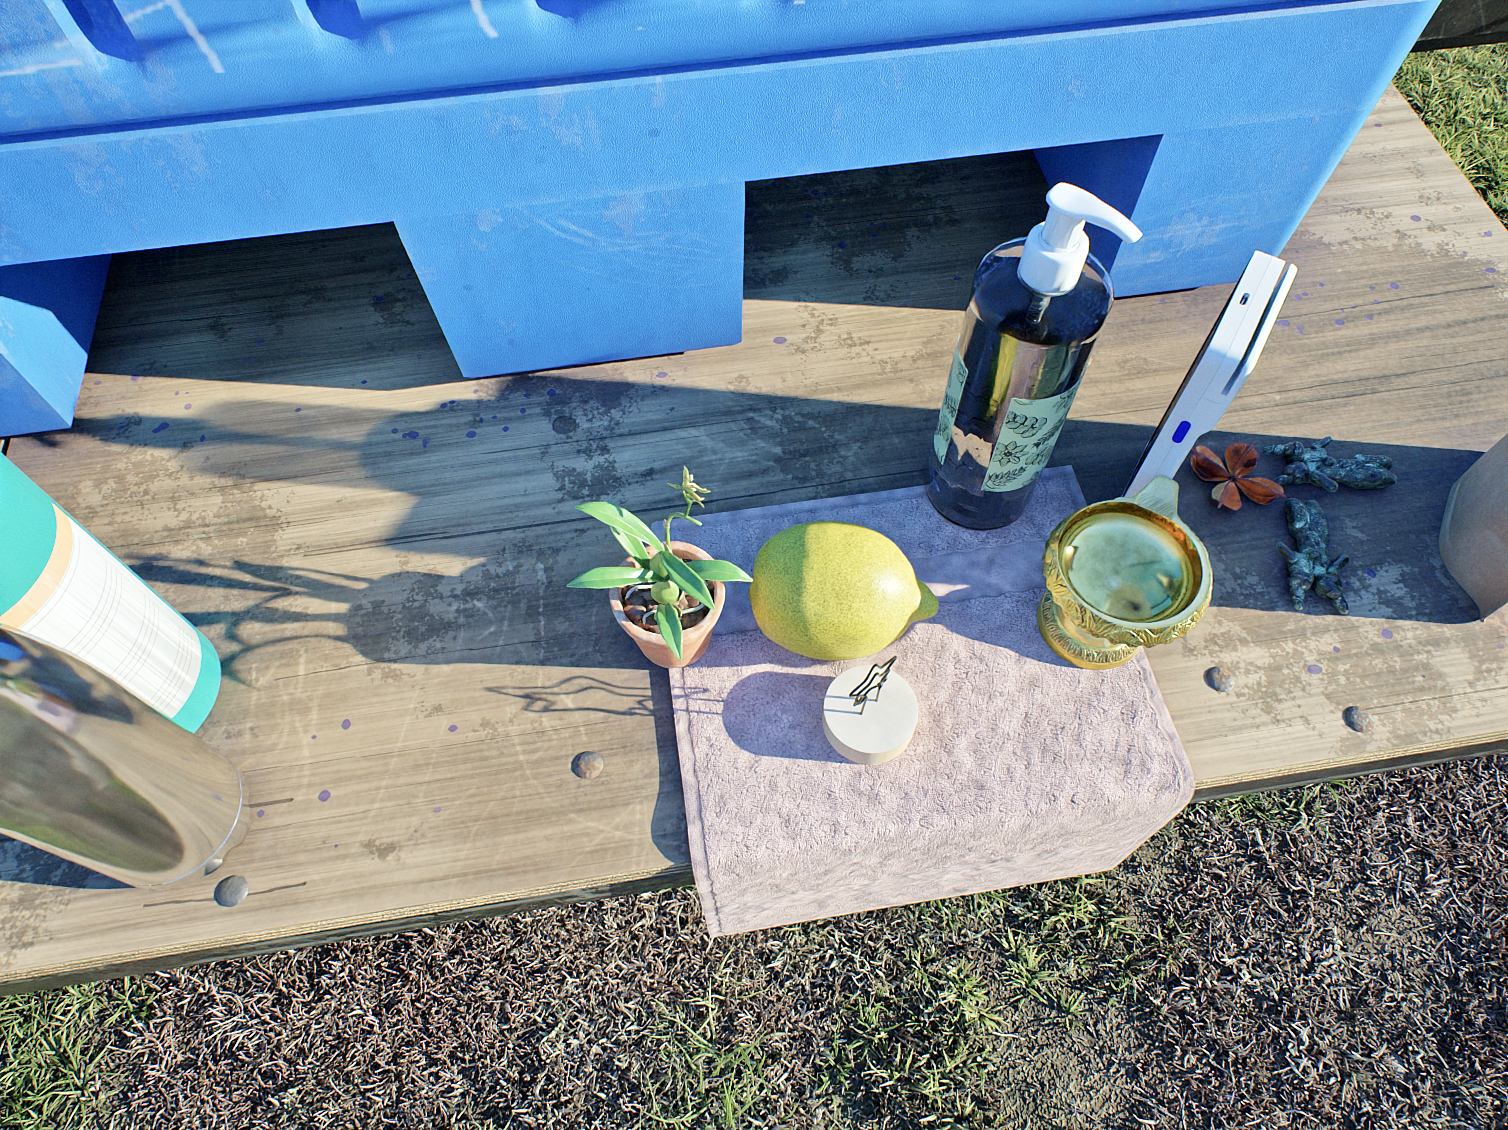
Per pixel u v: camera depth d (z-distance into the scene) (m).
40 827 0.391
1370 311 0.690
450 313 0.591
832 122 0.517
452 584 0.588
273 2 0.415
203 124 0.466
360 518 0.612
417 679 0.557
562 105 0.485
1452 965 1.018
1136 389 0.657
